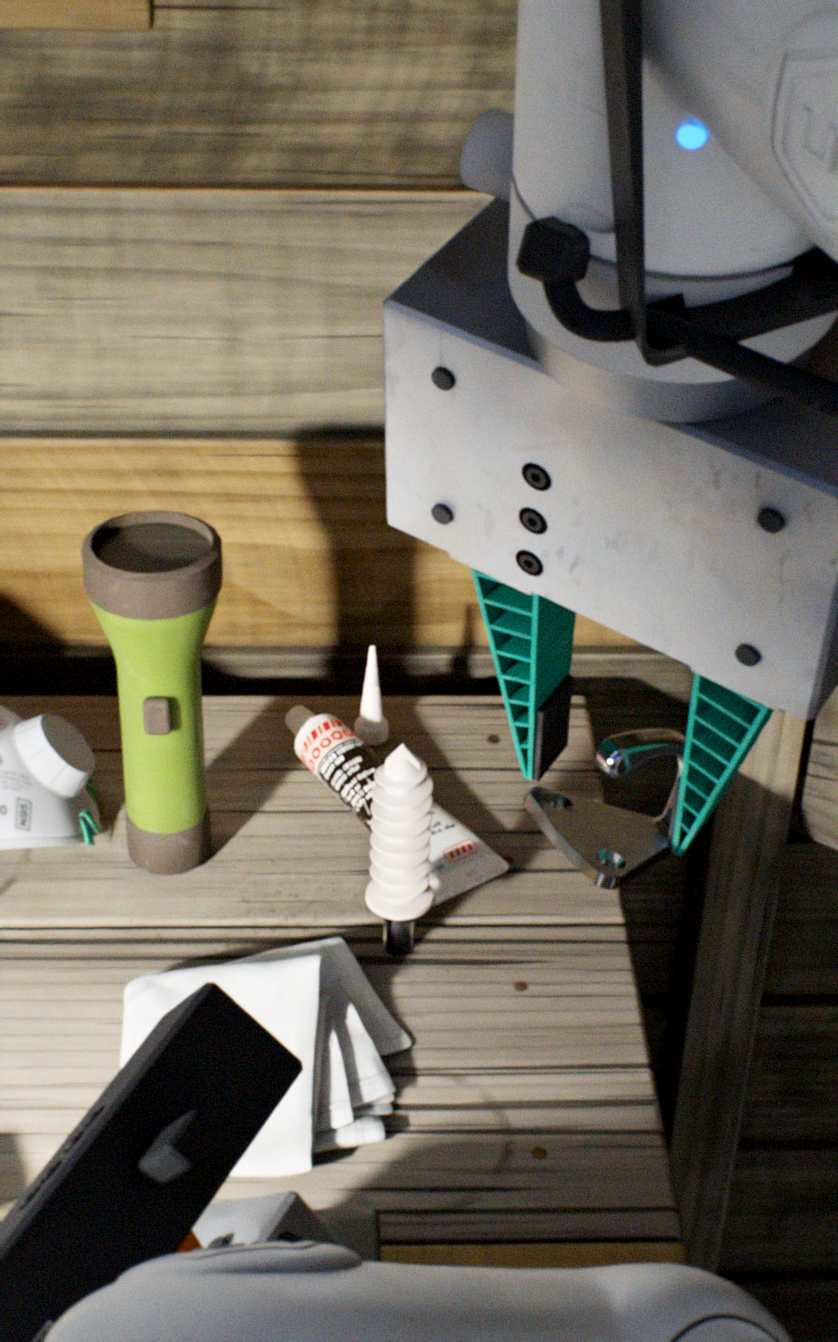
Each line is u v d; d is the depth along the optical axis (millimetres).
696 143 395
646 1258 811
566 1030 914
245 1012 462
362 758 1037
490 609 570
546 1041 908
